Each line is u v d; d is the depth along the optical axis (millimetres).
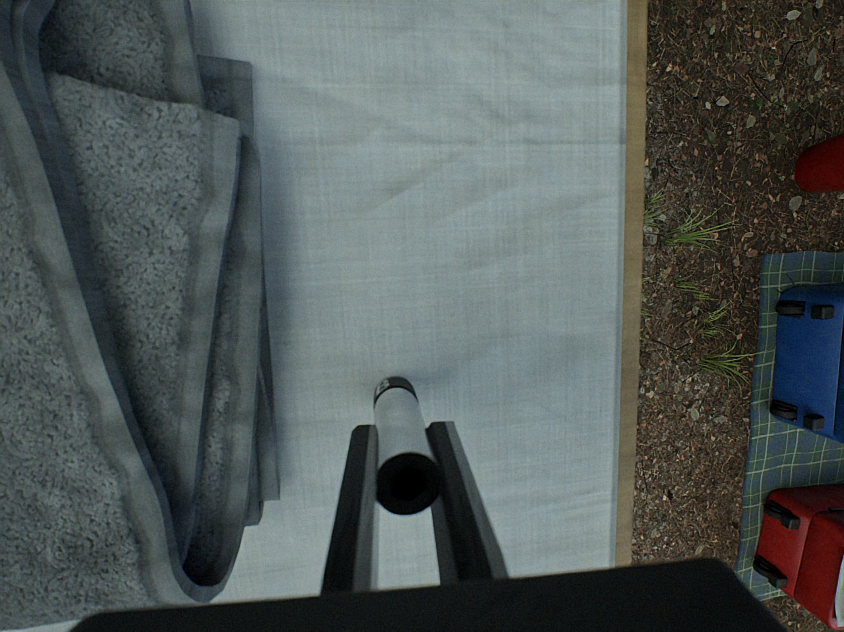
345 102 126
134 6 100
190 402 109
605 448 161
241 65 116
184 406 109
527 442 155
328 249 132
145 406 107
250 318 113
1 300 91
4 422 95
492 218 139
